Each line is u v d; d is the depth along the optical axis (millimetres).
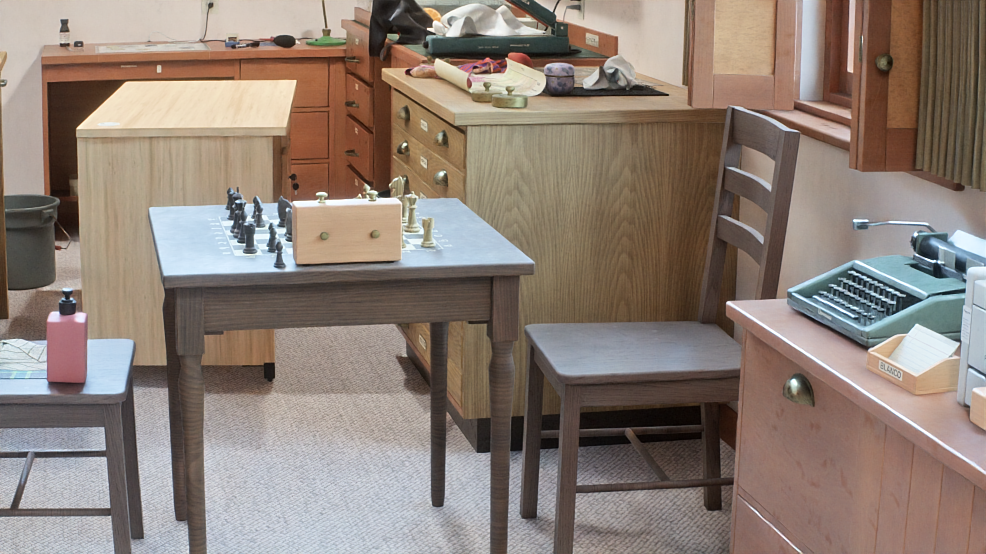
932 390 2478
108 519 3925
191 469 3284
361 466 4345
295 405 4842
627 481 4264
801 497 2798
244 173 4921
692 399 3602
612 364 3609
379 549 3798
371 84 6427
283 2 7330
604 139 4334
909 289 2787
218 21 7284
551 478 4280
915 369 2528
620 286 4430
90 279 4950
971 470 2169
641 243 4417
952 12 3074
